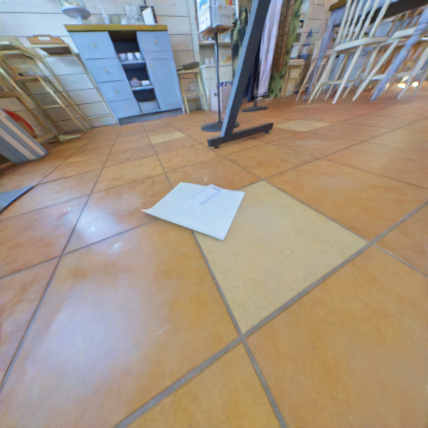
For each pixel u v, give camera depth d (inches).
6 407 5.71
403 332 6.09
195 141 34.91
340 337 6.19
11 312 8.53
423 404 4.76
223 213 13.19
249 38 19.22
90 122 79.54
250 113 61.34
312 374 5.50
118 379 5.96
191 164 23.57
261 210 13.03
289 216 12.07
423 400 4.82
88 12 53.78
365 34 95.14
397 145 20.47
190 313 7.48
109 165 27.92
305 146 24.17
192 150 29.51
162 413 5.19
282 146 25.42
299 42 97.62
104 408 5.42
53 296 9.00
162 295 8.32
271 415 4.91
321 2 93.48
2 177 29.80
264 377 5.58
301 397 5.13
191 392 5.49
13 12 52.99
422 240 9.15
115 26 56.14
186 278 8.94
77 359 6.58
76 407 5.51
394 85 84.77
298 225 11.21
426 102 39.95
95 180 22.86
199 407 5.20
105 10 60.94
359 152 20.07
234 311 7.33
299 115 45.79
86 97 75.37
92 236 12.85
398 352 5.68
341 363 5.63
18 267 11.06
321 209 12.27
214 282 8.58
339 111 43.63
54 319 7.98
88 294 8.85
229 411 5.07
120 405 5.43
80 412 5.41
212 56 86.74
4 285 9.99
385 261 8.41
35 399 5.78
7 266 11.26
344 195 13.35
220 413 5.06
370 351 5.78
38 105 70.06
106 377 6.04
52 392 5.88
